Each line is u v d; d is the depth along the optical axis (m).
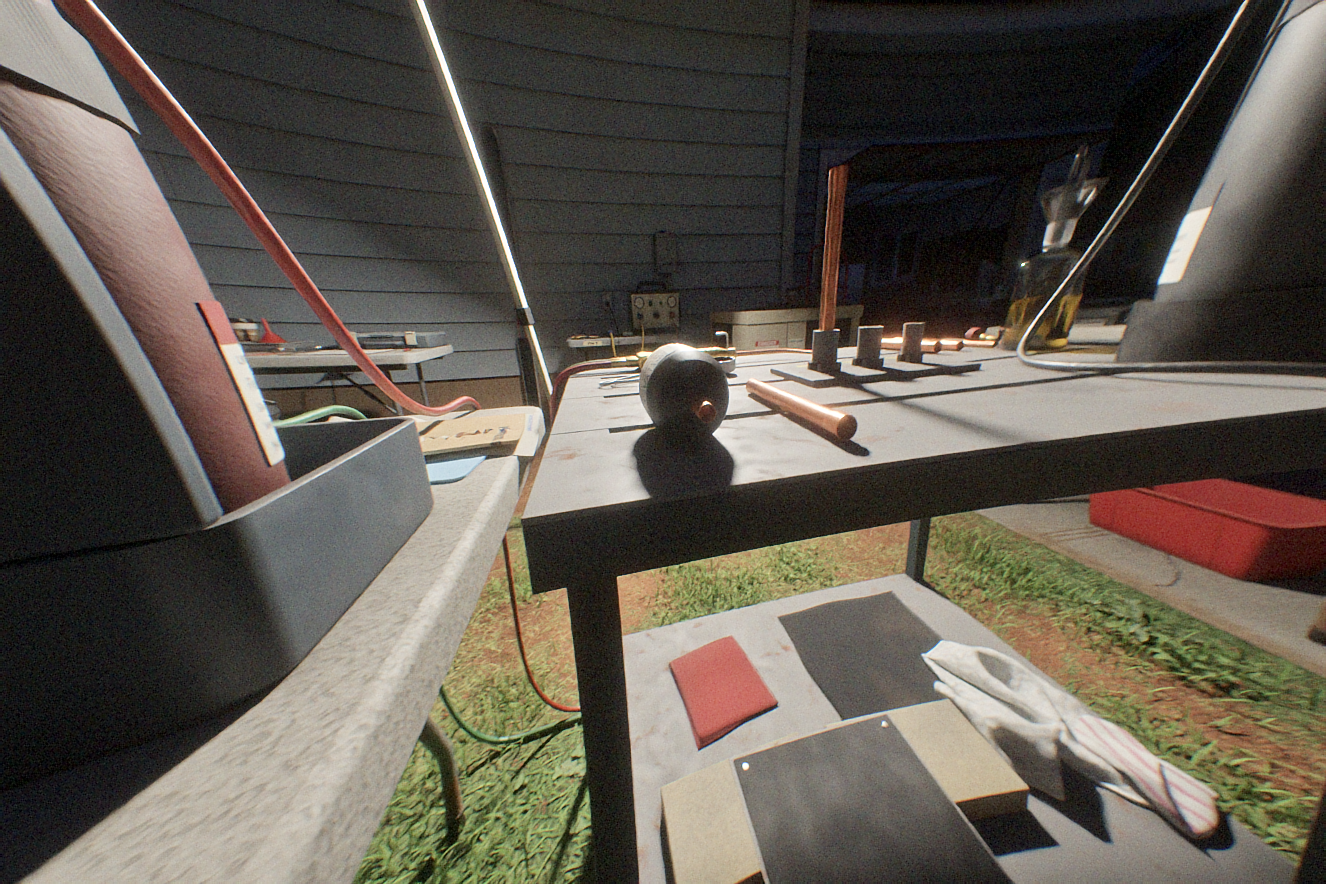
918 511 0.259
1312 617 1.352
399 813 0.876
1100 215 5.055
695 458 0.261
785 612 0.915
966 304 4.276
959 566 1.471
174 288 0.200
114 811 0.163
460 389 2.940
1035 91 4.729
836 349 0.511
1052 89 4.773
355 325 2.692
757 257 3.219
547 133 2.681
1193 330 0.438
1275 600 1.406
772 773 0.581
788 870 0.495
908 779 0.578
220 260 2.494
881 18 3.853
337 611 0.227
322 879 0.154
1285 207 0.407
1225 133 0.448
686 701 0.716
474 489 0.388
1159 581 1.459
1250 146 0.423
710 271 3.158
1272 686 1.139
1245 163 0.425
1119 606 1.304
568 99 2.667
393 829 0.855
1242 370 0.371
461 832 0.833
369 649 0.211
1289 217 0.405
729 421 0.343
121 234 0.189
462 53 2.499
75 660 0.169
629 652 0.828
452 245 2.698
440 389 2.909
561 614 1.343
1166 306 0.455
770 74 2.922
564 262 2.876
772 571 1.505
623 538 0.211
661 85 2.772
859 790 0.564
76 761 0.179
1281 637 1.276
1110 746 0.667
